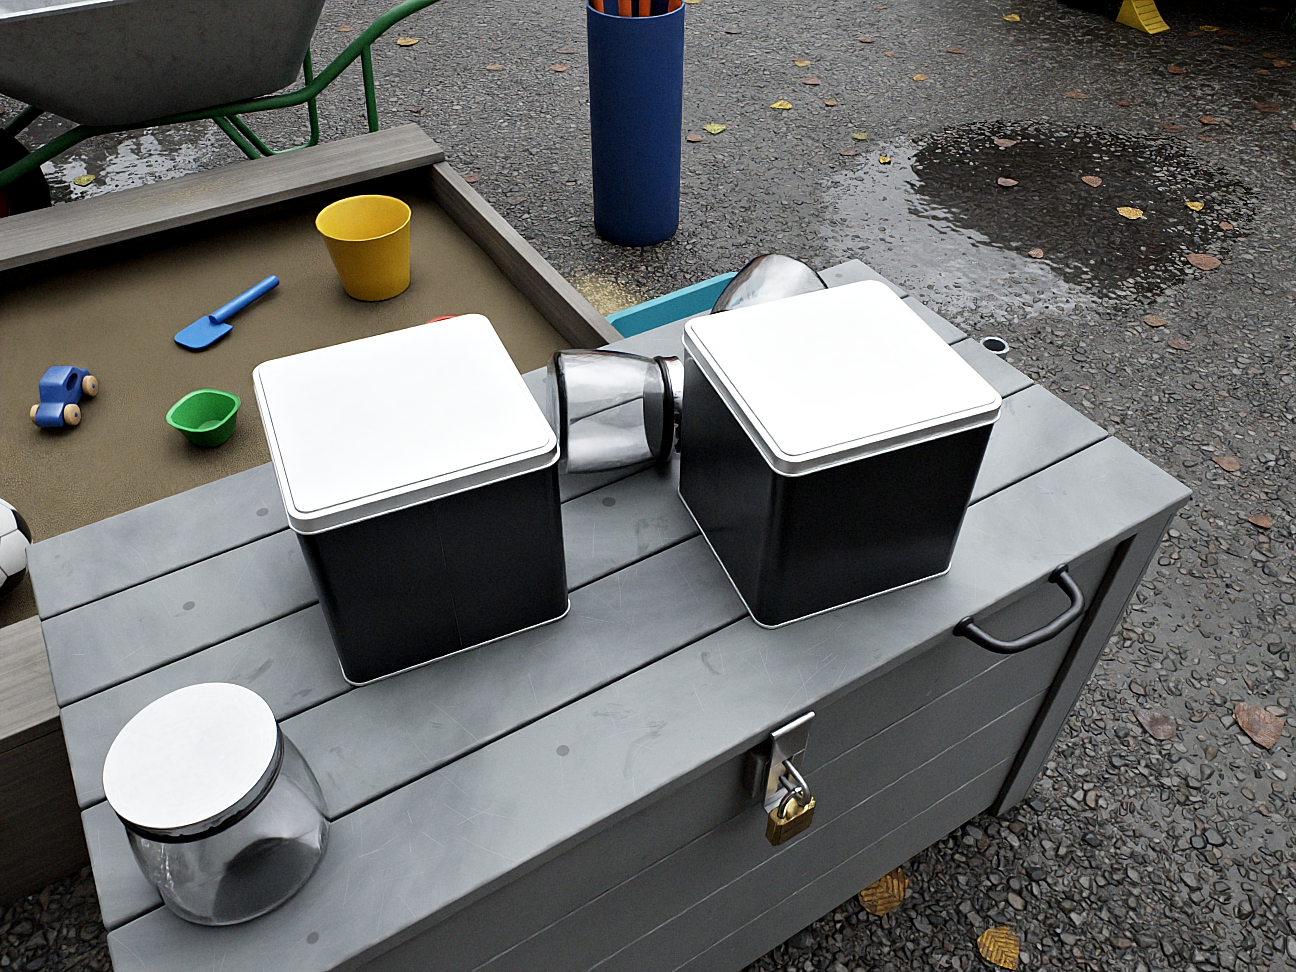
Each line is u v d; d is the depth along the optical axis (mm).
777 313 788
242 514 879
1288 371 1948
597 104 2092
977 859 1225
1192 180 2529
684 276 2192
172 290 1851
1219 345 2010
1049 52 3158
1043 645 986
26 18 1671
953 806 1165
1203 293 2149
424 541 679
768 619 781
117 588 818
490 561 718
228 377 1660
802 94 2913
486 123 2762
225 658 766
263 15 1892
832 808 947
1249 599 1528
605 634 784
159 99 1933
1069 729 1360
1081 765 1320
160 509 883
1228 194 2475
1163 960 1139
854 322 780
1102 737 1351
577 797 683
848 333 769
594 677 755
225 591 815
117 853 653
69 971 1126
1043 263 2236
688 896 886
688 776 704
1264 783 1301
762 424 690
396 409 700
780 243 2296
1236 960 1139
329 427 686
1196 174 2553
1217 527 1639
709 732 720
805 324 778
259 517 877
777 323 778
